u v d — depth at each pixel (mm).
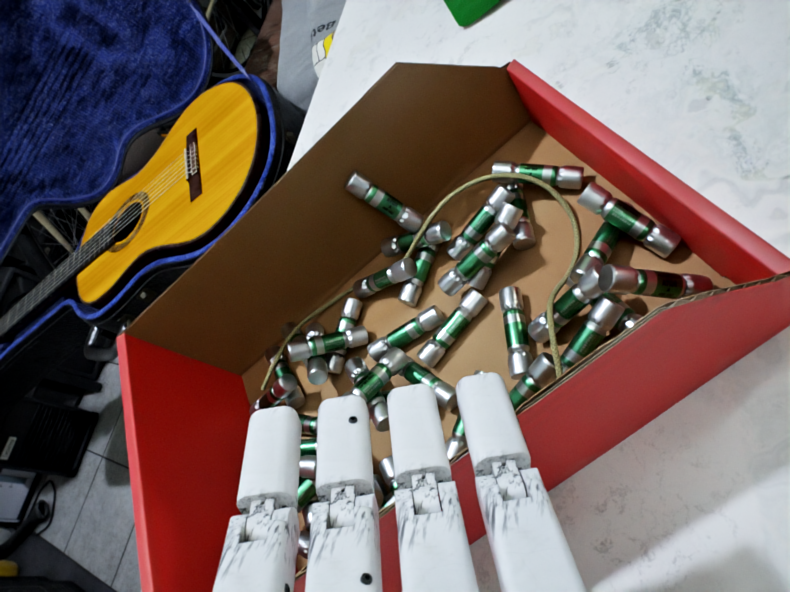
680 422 246
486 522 119
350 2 554
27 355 1099
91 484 1741
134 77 1031
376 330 363
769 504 217
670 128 304
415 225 335
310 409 368
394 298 365
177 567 261
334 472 132
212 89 996
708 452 235
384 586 263
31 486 1890
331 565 110
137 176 1032
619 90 333
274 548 116
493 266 319
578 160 327
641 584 231
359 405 148
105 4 942
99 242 995
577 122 276
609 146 260
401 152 335
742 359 242
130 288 908
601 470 256
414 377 317
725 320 199
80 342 1112
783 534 212
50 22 933
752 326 216
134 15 967
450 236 334
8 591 1401
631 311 264
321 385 371
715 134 288
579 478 260
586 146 293
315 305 400
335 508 125
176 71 1048
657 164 242
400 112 315
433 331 337
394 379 339
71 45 965
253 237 332
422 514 118
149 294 927
